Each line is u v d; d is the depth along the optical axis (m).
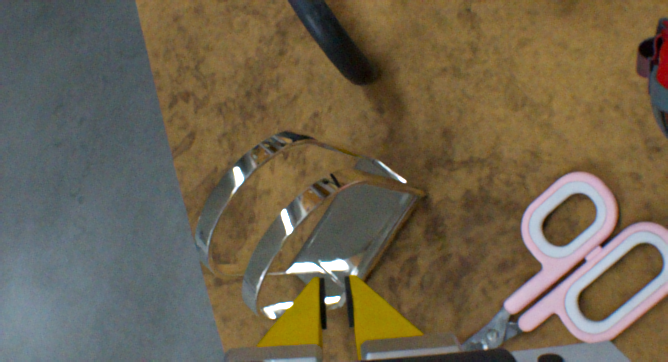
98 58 1.801
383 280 0.403
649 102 0.343
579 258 0.346
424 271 0.392
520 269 0.367
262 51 0.459
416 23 0.410
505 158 0.377
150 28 0.509
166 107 0.493
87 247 1.750
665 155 0.337
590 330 0.339
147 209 1.664
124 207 1.701
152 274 1.638
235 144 0.462
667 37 0.300
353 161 0.420
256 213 0.449
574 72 0.363
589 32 0.361
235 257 0.453
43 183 1.857
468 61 0.392
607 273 0.345
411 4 0.412
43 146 1.872
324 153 0.430
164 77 0.497
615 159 0.349
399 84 0.411
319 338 0.202
